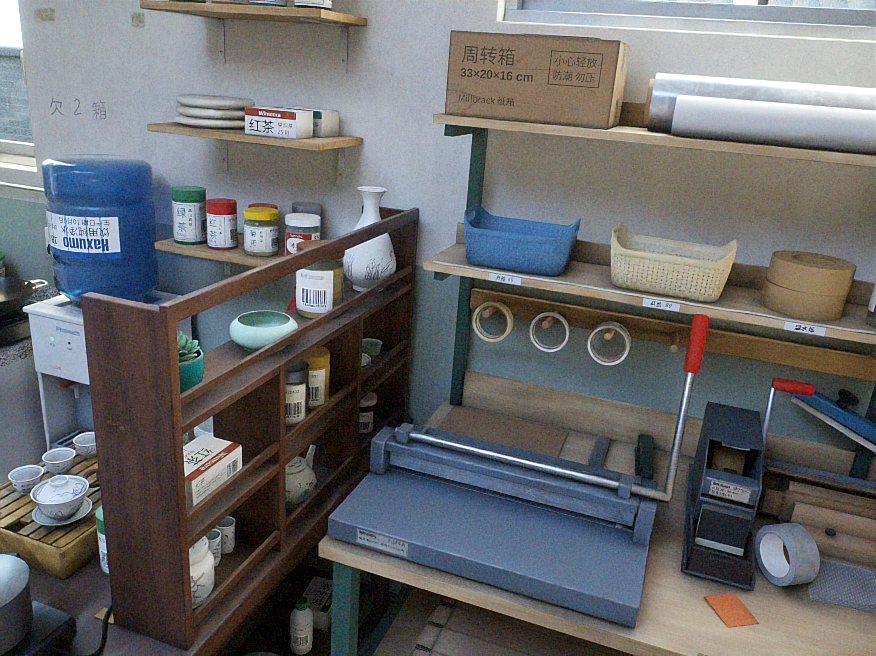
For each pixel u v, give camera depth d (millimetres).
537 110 1391
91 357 1035
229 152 1973
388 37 1726
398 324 1874
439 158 1771
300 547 1458
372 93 1781
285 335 1289
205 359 1274
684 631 1169
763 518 1500
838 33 1458
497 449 1594
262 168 1952
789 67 1458
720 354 1674
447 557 1243
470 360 1905
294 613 1872
